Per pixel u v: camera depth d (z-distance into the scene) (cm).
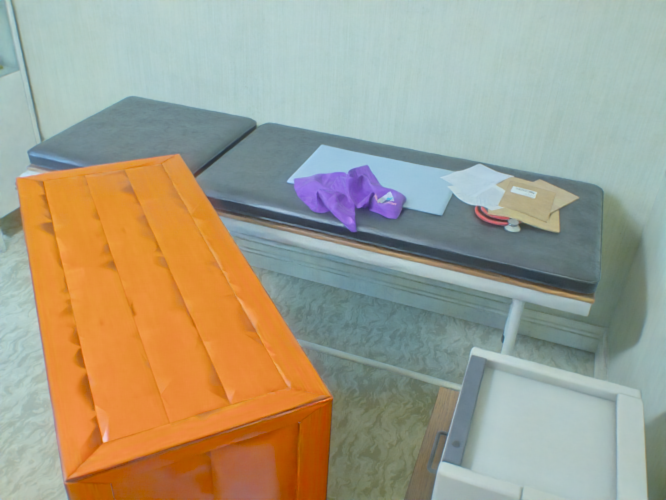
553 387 140.6
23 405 221.0
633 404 134.1
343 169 215.9
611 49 202.8
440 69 224.1
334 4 225.3
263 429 104.0
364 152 228.9
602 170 222.6
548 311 257.7
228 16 241.0
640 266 218.7
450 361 249.6
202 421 101.8
